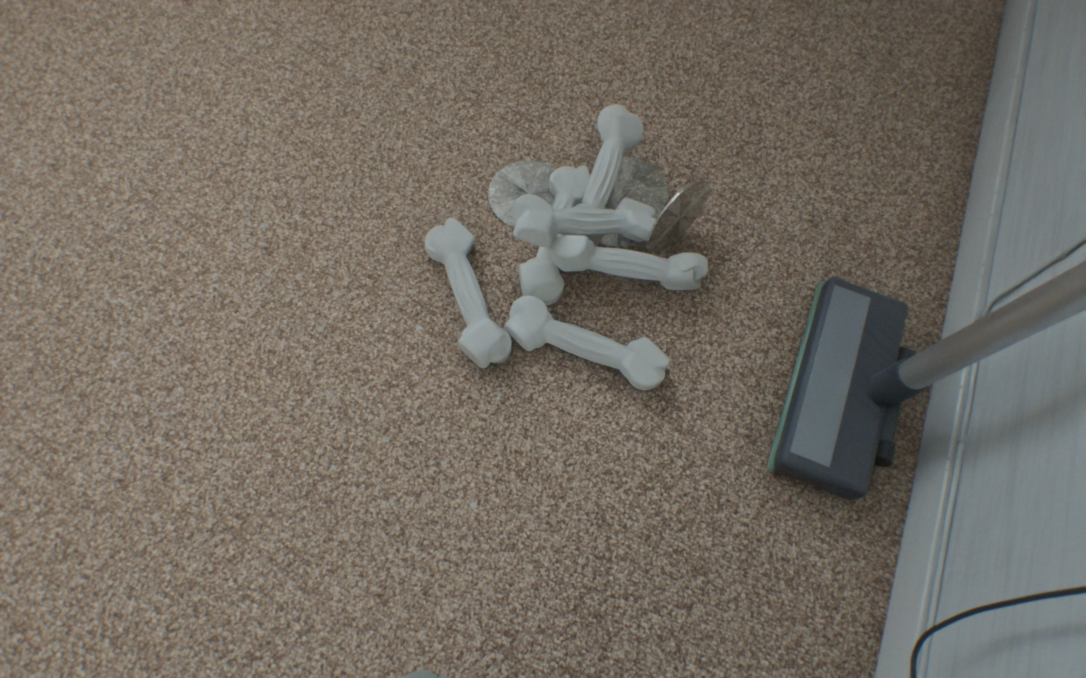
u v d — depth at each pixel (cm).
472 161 89.9
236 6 97.7
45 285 81.0
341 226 85.6
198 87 92.3
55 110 90.0
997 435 66.7
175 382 77.4
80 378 77.1
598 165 83.7
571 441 77.1
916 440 78.9
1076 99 76.1
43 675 66.3
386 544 72.2
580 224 78.4
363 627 69.1
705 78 96.8
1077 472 54.3
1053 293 52.4
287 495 73.5
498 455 76.1
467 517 73.5
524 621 70.1
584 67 96.5
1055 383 61.1
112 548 70.7
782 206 89.6
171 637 68.0
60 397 76.2
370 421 76.8
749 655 69.8
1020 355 68.0
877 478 77.1
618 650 69.5
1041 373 63.6
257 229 84.9
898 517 75.6
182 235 84.2
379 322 81.2
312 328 80.5
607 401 78.9
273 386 77.8
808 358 77.9
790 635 70.7
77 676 66.4
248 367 78.5
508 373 79.6
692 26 100.2
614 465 76.3
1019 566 56.7
